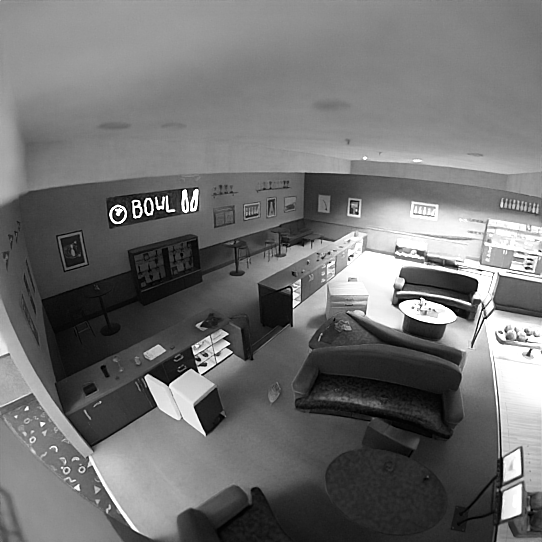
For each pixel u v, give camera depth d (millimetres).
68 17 200
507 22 263
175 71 588
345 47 504
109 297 4899
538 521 639
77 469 1197
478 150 1882
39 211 3182
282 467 2020
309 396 2681
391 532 1015
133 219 5339
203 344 3413
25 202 2864
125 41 356
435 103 858
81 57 347
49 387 1369
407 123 1310
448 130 1321
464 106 817
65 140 1190
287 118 1399
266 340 4593
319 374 3252
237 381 3296
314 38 466
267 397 3058
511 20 253
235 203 8559
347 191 11270
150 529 965
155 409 2476
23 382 1608
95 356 3387
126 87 624
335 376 3030
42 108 538
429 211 9567
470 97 704
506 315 4925
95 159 1449
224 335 3702
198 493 1532
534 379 2833
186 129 1601
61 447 1329
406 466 1634
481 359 3625
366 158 4837
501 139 1247
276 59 583
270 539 1011
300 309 5516
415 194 9735
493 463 1717
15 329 1080
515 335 3416
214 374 3367
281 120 1459
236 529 1056
